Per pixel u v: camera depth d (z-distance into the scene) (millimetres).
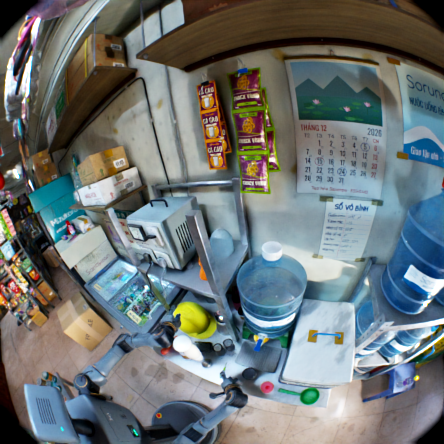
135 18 298
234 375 604
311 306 651
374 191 436
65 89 460
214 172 680
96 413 159
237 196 652
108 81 491
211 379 594
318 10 110
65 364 923
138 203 1019
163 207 668
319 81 340
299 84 373
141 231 613
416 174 316
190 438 238
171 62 381
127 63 501
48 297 1764
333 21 133
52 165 1210
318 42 244
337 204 529
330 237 605
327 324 546
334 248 620
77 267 1200
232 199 714
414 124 239
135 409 707
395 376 369
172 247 608
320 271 712
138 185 860
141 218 608
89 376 318
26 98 178
